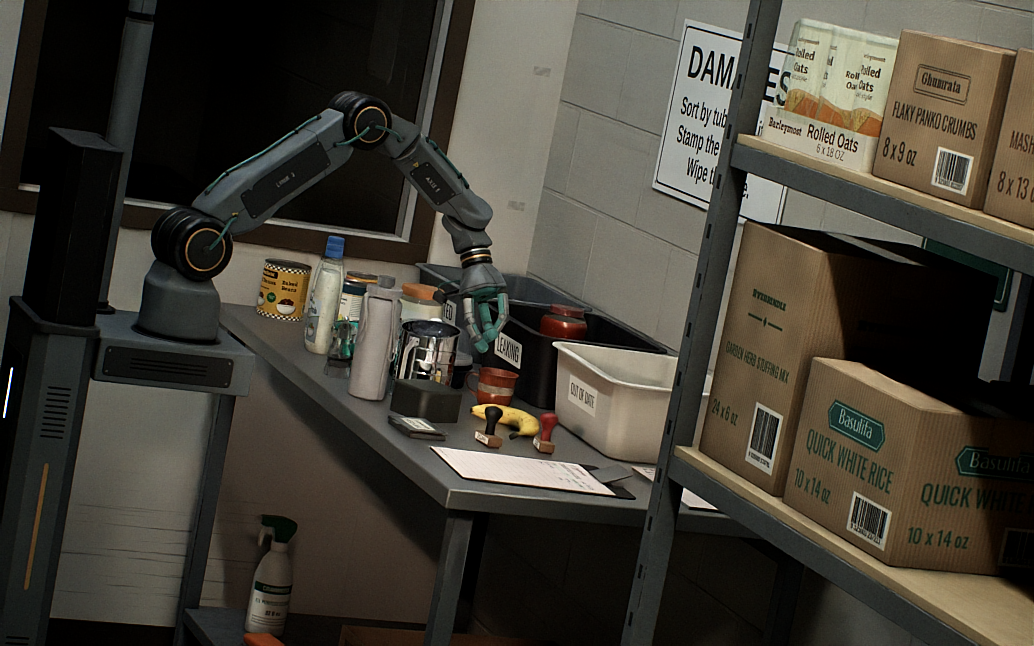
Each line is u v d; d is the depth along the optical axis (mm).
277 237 6136
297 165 5013
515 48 6254
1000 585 3597
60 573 6134
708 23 5636
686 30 5718
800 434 3838
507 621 6236
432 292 5602
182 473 6186
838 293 3862
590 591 5839
